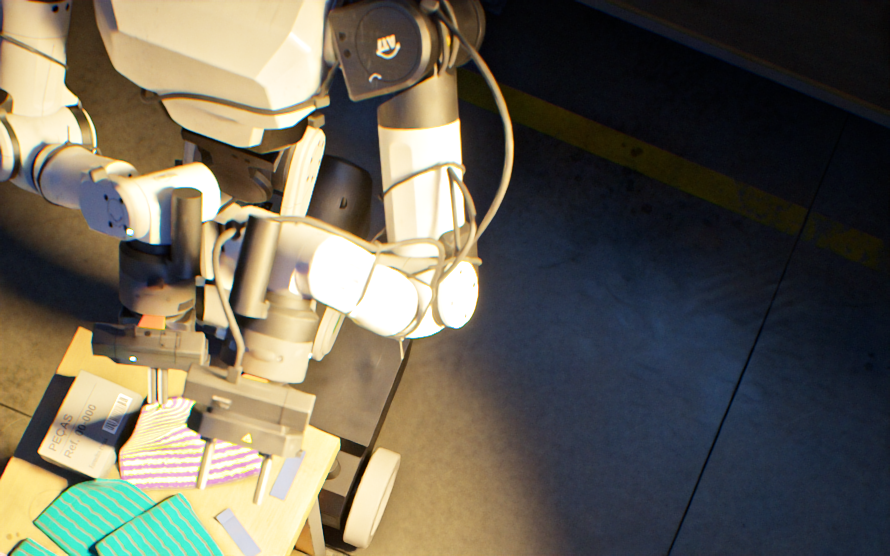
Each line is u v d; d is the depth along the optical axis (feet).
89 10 9.694
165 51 4.858
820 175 9.580
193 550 5.981
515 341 9.293
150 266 5.007
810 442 9.204
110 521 6.032
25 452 6.099
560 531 9.046
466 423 9.174
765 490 9.132
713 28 9.089
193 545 5.987
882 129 9.658
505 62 9.691
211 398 4.293
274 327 4.404
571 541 9.035
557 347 9.292
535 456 9.141
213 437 4.567
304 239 4.341
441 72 4.781
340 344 8.673
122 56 5.018
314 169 6.180
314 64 4.852
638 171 9.552
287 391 4.338
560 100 9.644
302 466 6.116
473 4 4.938
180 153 9.501
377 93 4.812
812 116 9.665
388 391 8.620
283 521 6.066
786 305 9.388
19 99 5.287
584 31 9.752
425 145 4.893
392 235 5.119
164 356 5.033
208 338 8.660
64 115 5.454
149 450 6.061
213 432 4.562
